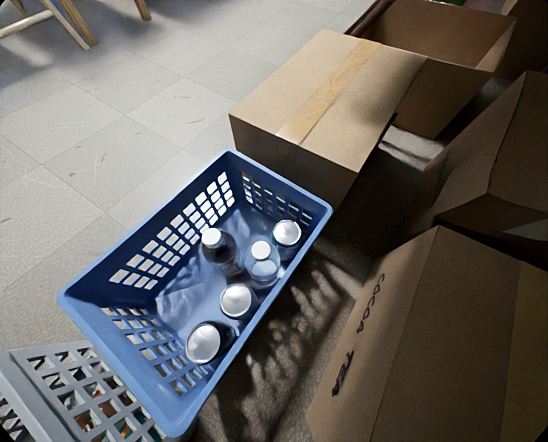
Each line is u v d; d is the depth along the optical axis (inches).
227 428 14.76
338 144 13.76
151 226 14.07
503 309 10.36
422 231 18.87
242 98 32.14
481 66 27.27
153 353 12.49
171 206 14.63
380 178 24.94
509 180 13.98
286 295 18.80
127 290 15.63
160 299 18.45
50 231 21.74
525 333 9.85
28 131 28.38
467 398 8.80
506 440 8.21
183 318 17.74
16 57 36.26
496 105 17.53
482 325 10.02
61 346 12.54
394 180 24.80
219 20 43.80
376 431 8.34
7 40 38.77
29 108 30.48
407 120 27.76
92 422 12.97
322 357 16.61
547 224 12.83
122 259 13.54
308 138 14.04
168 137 28.20
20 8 40.63
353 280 19.40
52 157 26.37
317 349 16.86
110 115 30.15
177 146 27.42
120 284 14.66
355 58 18.48
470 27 28.04
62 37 39.48
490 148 15.16
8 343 17.26
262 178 16.50
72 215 22.61
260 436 14.58
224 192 19.56
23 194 23.82
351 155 13.33
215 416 15.04
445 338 9.74
